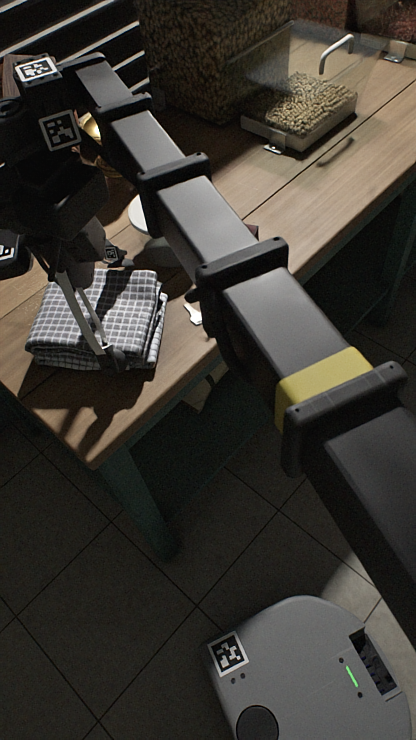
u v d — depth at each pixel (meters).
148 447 1.197
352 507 0.207
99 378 0.731
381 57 1.175
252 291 0.271
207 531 1.254
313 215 0.886
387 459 0.210
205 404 1.249
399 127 1.012
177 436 1.207
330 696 0.908
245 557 1.211
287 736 0.881
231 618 1.140
